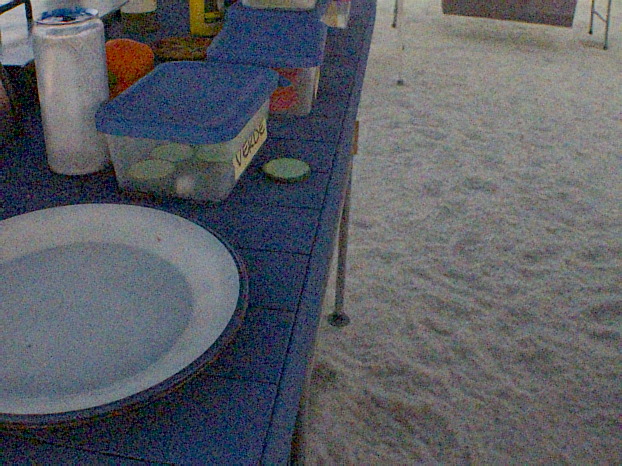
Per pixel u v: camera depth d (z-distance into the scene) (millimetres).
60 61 573
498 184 2772
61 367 402
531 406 1685
